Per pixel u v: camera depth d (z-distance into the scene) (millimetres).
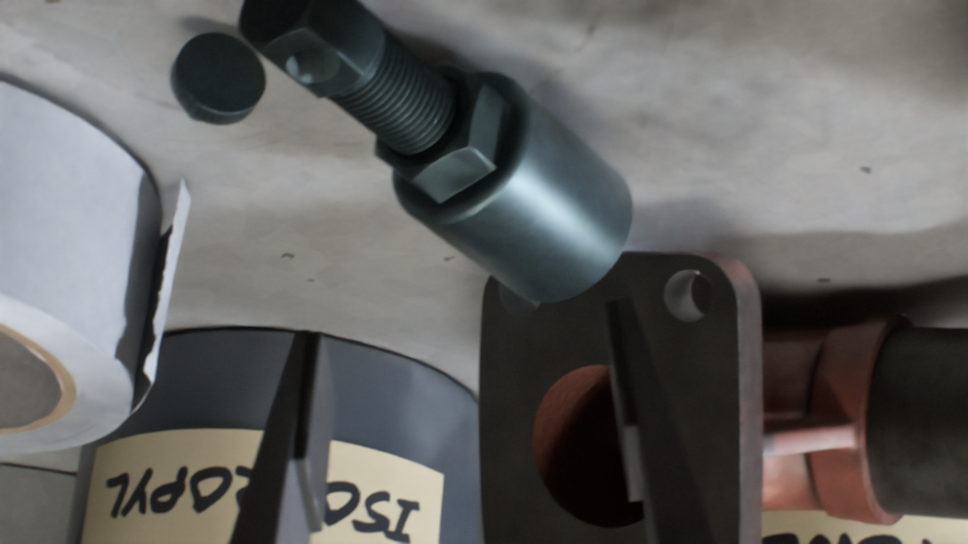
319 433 236
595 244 318
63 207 328
